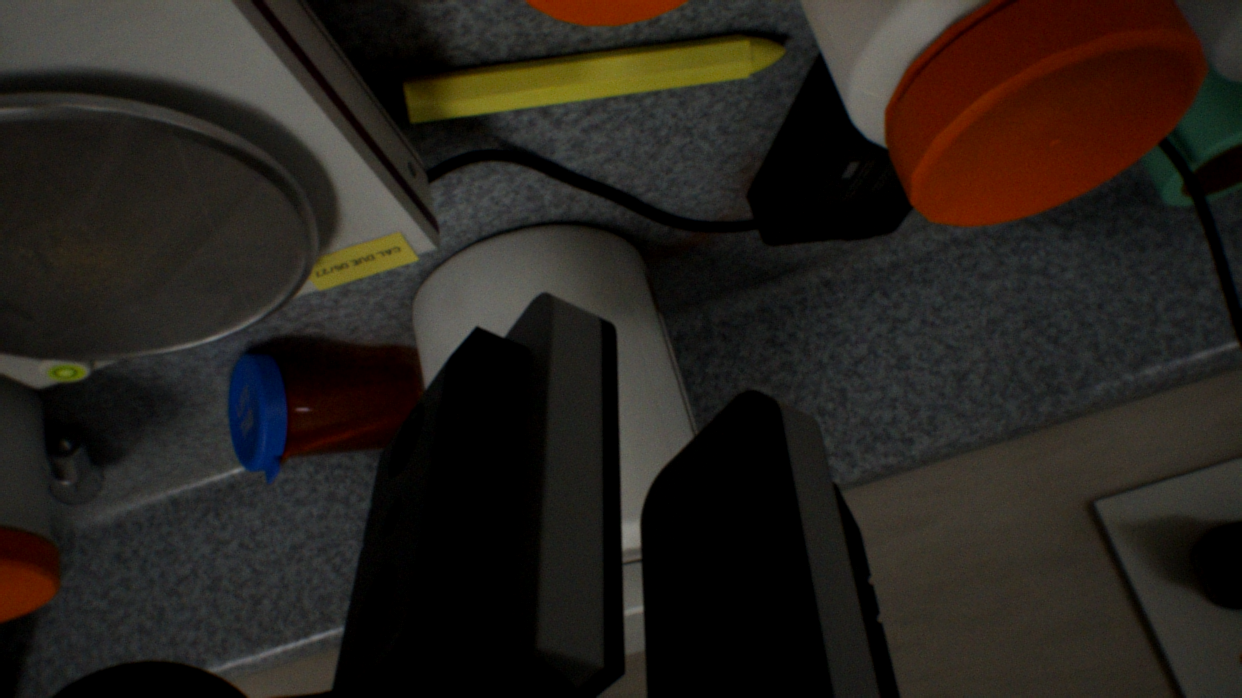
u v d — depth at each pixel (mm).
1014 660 415
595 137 341
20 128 204
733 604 87
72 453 422
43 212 228
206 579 489
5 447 365
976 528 437
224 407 447
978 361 441
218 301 277
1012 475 441
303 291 301
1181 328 426
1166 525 416
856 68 217
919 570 436
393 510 77
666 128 346
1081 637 412
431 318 382
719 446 99
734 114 348
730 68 307
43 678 490
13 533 350
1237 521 401
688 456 104
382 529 77
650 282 404
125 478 487
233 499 501
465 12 277
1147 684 401
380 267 299
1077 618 415
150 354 291
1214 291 428
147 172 225
